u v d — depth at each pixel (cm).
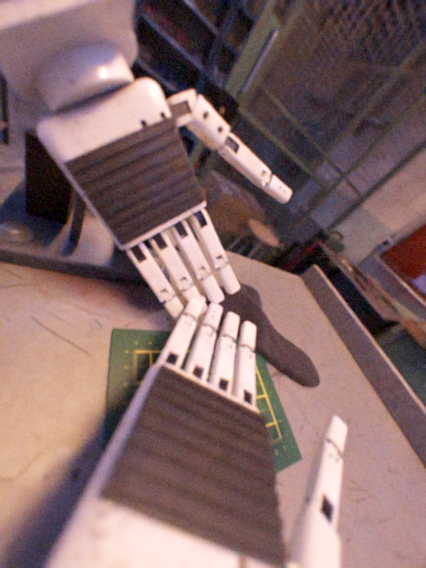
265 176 18.3
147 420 8.3
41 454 10.8
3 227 15.2
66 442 11.6
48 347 14.1
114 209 13.0
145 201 13.7
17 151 150.4
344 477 20.7
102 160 11.9
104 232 21.8
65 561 5.0
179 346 14.1
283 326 33.3
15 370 12.4
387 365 35.8
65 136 10.9
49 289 16.6
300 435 21.1
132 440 7.6
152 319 20.3
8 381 11.9
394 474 25.2
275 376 24.7
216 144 15.3
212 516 6.8
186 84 278.2
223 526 6.7
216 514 6.9
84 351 15.1
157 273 16.8
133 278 20.7
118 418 13.4
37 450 10.8
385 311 130.9
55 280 17.3
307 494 11.2
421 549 20.1
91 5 7.4
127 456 7.0
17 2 6.6
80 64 9.2
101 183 12.2
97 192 12.4
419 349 100.8
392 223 173.1
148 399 9.1
